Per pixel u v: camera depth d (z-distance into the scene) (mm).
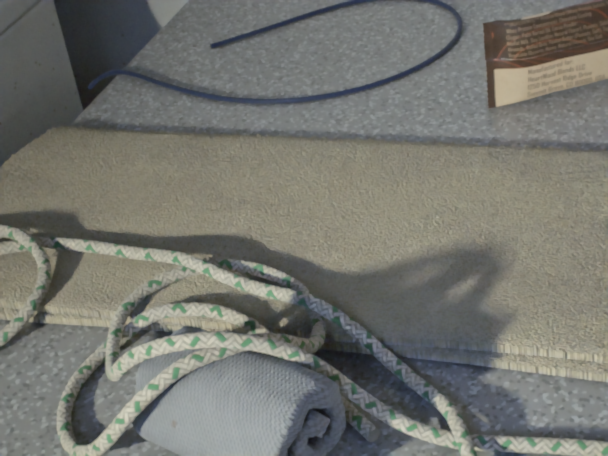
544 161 732
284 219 718
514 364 594
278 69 901
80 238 732
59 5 1120
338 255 681
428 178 732
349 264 672
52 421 613
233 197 746
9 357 661
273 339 545
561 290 627
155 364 554
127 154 807
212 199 748
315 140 794
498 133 783
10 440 606
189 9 1014
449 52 885
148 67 934
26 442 603
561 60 793
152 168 788
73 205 764
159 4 1082
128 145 819
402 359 615
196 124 849
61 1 1117
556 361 591
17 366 654
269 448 515
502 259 657
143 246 715
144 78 911
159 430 550
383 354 604
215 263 677
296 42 934
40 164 807
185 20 997
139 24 1102
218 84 894
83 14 1116
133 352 554
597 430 556
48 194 779
